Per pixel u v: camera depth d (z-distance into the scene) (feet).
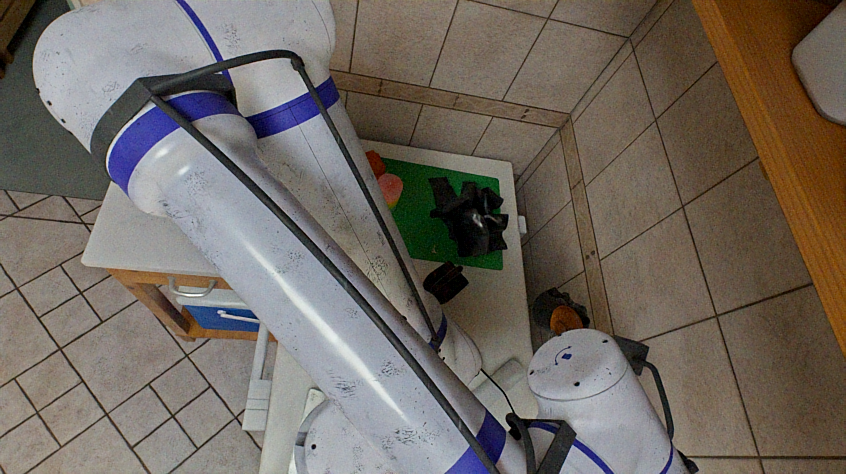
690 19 2.689
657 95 2.907
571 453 1.271
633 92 3.153
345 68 3.535
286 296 1.168
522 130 4.210
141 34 1.218
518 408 3.369
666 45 2.872
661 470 1.391
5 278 5.428
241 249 1.177
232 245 1.180
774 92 1.280
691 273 2.482
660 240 2.743
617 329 3.049
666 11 2.905
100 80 1.156
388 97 3.833
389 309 1.271
